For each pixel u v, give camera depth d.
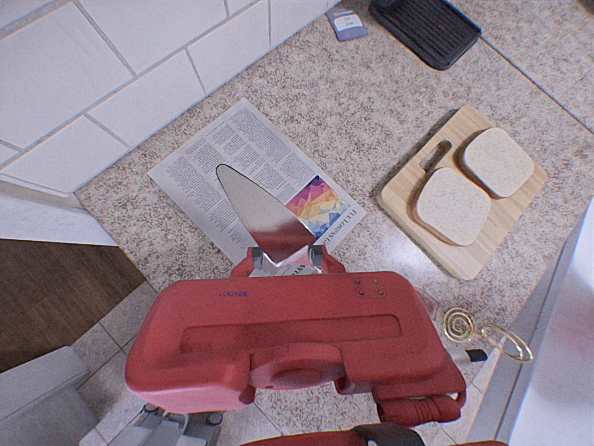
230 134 0.313
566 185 0.347
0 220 0.230
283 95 0.334
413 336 0.117
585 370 0.321
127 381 0.091
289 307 0.131
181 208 0.287
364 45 0.366
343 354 0.108
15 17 0.146
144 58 0.223
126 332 1.052
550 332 0.328
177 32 0.227
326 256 0.184
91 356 1.020
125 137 0.274
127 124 0.263
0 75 0.160
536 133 0.362
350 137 0.330
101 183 0.285
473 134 0.331
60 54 0.175
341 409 0.258
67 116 0.211
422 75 0.365
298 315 0.126
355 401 0.261
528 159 0.315
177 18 0.218
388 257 0.299
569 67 0.399
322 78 0.346
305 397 0.257
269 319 0.124
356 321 0.126
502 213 0.308
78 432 0.885
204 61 0.275
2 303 1.030
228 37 0.274
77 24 0.170
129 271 1.107
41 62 0.171
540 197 0.338
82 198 0.279
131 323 1.062
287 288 0.143
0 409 0.698
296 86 0.339
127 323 1.060
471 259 0.291
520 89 0.378
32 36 0.157
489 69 0.380
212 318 0.123
